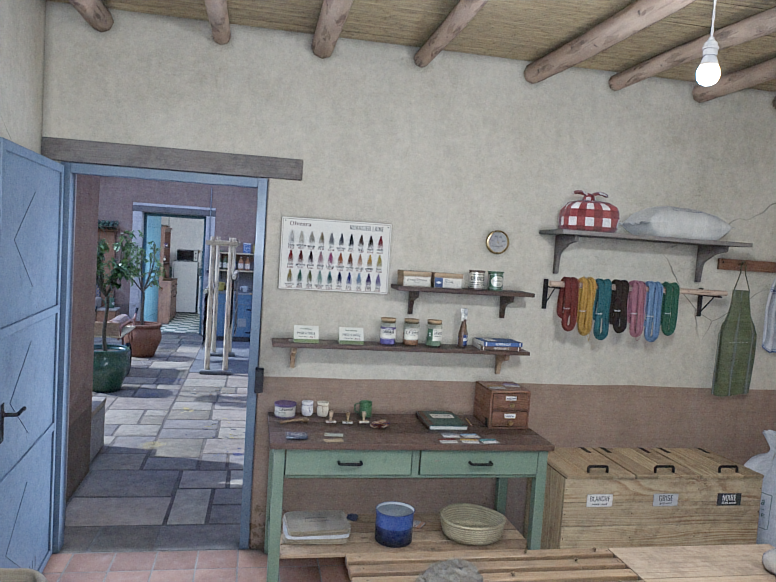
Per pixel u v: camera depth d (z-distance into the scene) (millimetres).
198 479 4893
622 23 2895
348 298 3843
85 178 4383
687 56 3344
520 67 3926
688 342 4279
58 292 3480
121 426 6089
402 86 3806
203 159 3624
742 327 4278
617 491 3598
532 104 3958
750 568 2155
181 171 3629
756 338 4309
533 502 3544
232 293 9338
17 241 2749
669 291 3982
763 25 2819
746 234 4297
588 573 2048
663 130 4131
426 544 3553
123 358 7349
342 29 3590
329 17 3087
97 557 3636
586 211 3770
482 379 4036
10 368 2746
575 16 3178
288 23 3543
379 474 3356
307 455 3279
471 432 3642
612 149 4076
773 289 4299
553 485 3669
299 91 3700
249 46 3632
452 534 3592
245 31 3622
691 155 4179
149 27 3529
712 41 1834
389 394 3935
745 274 4242
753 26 2873
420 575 1967
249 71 3642
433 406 3992
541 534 3784
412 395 3962
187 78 3584
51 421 3505
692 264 4241
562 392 4143
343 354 3864
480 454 3450
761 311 4362
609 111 4053
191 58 3580
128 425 6134
